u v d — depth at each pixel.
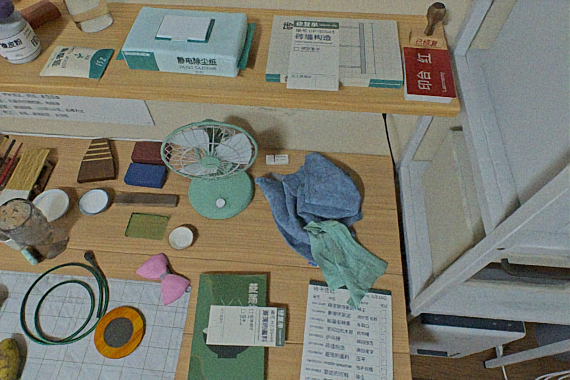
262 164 0.997
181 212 0.927
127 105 0.926
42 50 0.622
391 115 0.883
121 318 0.789
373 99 0.558
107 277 0.845
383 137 0.953
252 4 0.674
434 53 0.585
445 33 0.689
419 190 0.962
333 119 0.912
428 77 0.558
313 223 0.872
